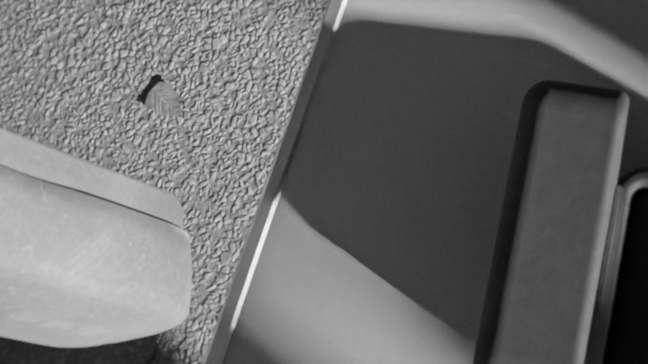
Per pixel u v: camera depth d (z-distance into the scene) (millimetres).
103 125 1120
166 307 107
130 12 1141
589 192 210
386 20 312
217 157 1083
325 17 316
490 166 296
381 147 304
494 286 211
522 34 302
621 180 266
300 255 303
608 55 295
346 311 297
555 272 208
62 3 1162
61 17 1159
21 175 95
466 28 306
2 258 93
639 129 289
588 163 211
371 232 300
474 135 299
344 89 310
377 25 312
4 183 93
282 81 1084
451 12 308
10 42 1167
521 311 208
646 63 292
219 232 1066
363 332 294
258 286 304
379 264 297
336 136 308
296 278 302
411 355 290
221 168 1080
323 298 299
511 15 304
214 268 1059
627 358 258
